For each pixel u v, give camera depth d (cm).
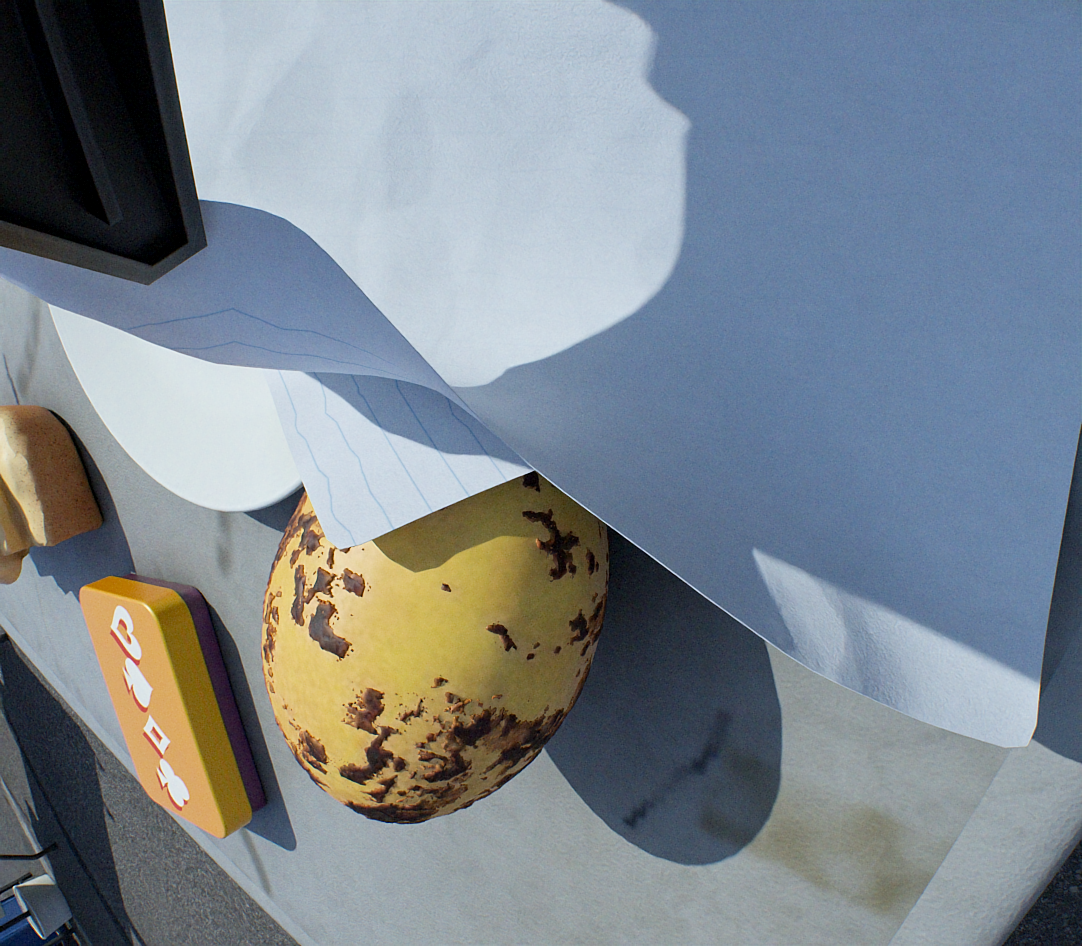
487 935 25.9
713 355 14.8
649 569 18.2
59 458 33.1
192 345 13.6
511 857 23.9
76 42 9.5
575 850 22.1
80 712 44.0
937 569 13.1
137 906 301.3
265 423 23.6
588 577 15.5
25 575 43.4
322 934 33.3
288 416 16.7
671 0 11.8
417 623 14.1
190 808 32.3
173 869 258.9
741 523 13.4
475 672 14.2
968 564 13.0
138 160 11.0
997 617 12.7
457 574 14.2
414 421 15.5
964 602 12.8
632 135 13.6
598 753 20.6
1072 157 10.6
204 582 30.4
